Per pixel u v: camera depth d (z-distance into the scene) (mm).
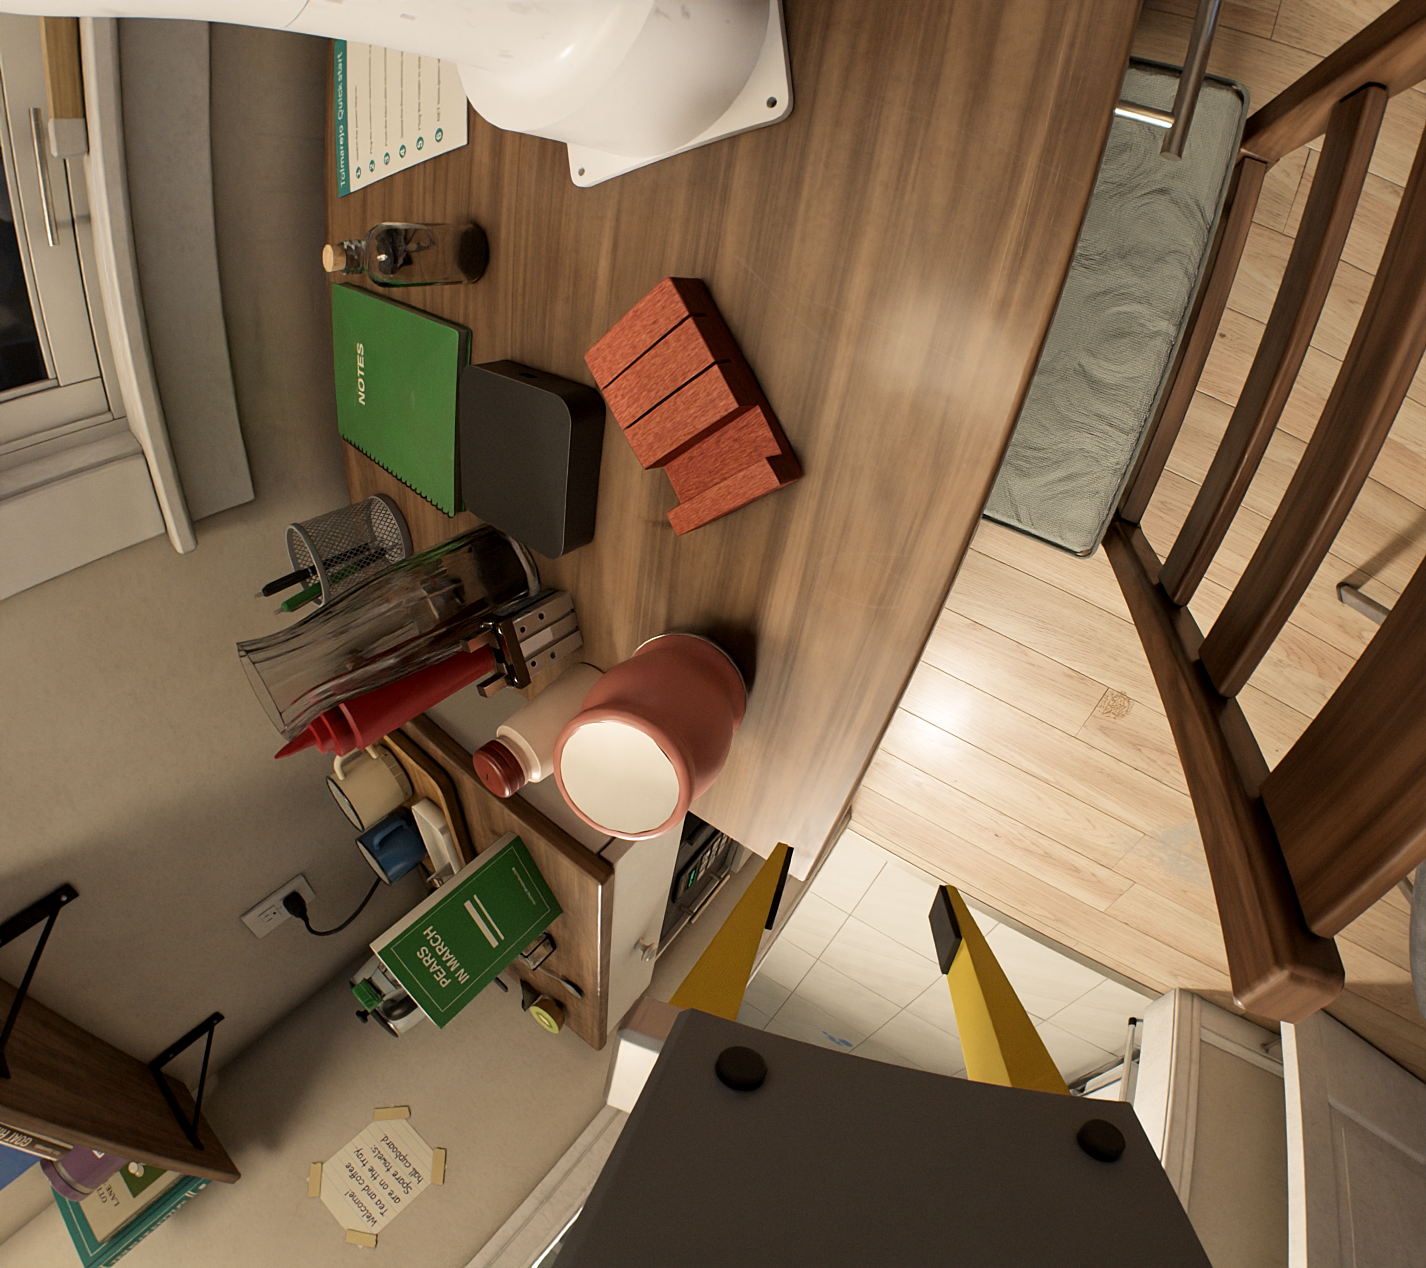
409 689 394
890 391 231
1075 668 937
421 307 371
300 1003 791
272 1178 553
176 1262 404
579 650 429
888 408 235
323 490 551
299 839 695
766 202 220
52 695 356
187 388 372
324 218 411
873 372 231
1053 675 966
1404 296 130
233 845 596
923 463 237
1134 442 398
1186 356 371
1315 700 699
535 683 487
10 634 309
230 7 81
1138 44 481
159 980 527
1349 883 114
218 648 506
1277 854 153
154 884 501
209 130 282
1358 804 122
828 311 230
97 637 384
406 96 289
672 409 264
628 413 279
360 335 410
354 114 321
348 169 350
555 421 305
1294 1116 636
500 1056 821
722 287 250
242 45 267
